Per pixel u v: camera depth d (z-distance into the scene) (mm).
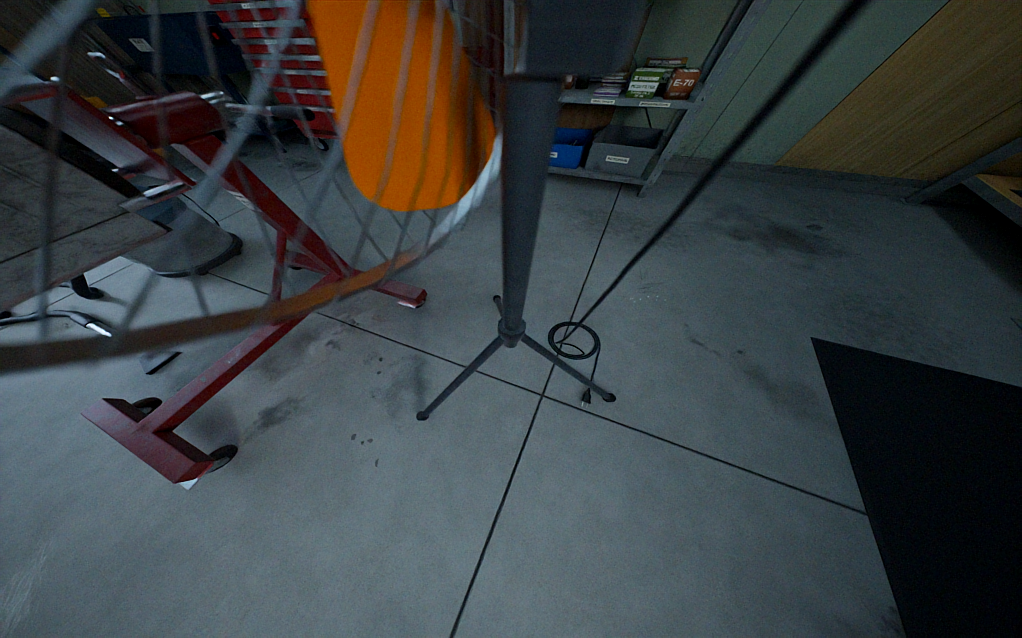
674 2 1079
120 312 1045
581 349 862
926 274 1020
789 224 1260
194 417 763
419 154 189
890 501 583
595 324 924
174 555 571
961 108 1057
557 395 767
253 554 567
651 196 1475
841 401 724
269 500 628
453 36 150
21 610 526
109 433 633
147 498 640
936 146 1172
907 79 1042
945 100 1054
